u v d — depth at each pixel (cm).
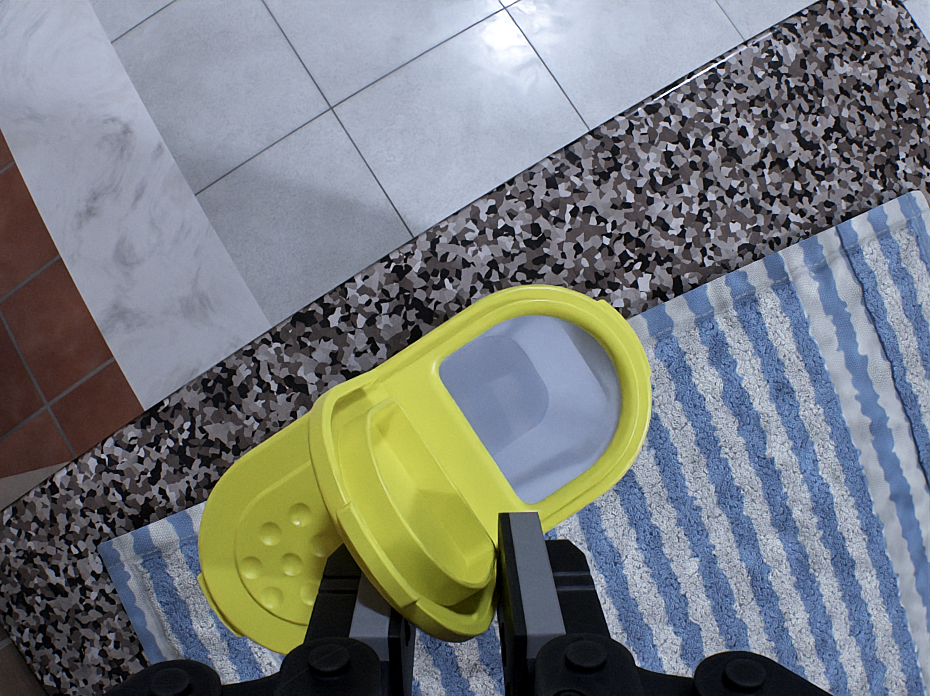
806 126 25.6
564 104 114.7
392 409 12.6
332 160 113.7
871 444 24.8
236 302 112.6
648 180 25.4
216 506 13.8
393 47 114.5
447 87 114.4
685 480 24.6
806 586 24.5
